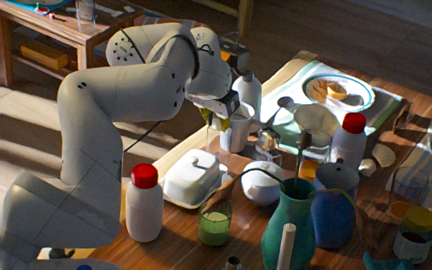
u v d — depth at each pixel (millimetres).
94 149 971
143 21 3635
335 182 1505
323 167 1473
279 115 1870
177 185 1541
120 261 1410
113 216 970
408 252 1439
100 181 965
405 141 1818
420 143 1810
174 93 1036
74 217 944
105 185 967
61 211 943
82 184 959
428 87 3531
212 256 1439
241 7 3729
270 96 1941
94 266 948
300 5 4199
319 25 4003
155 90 1016
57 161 2849
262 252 1377
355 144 1593
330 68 2089
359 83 1991
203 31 1441
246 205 1573
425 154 1772
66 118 995
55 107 3157
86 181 960
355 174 1457
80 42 2792
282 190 1318
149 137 3026
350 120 1585
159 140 3012
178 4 4093
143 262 1412
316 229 1464
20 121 3052
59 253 1196
